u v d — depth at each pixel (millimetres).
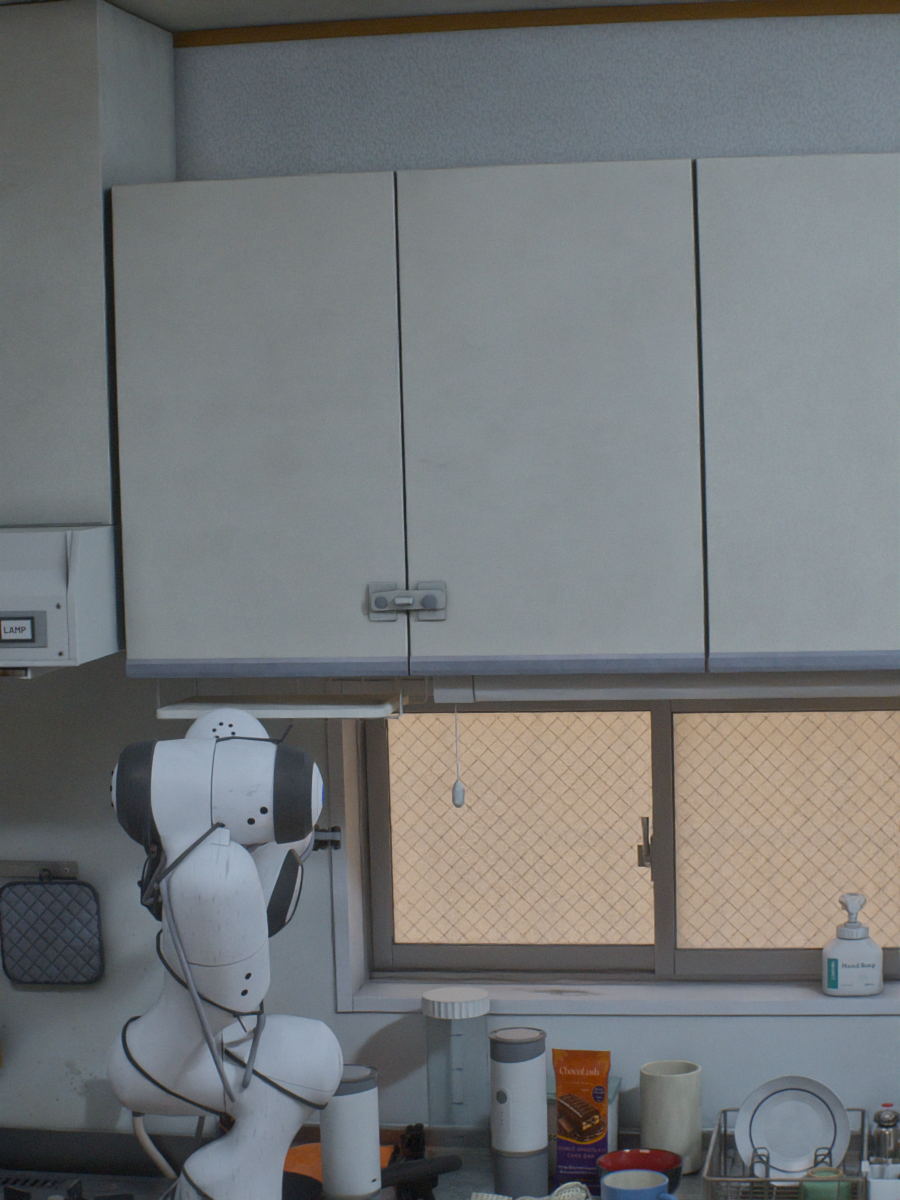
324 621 3097
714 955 3488
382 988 3529
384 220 3047
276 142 3419
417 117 3383
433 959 3586
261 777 2589
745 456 2993
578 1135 3220
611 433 3019
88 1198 3398
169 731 3503
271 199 3069
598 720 3527
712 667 3016
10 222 3131
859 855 3449
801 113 3293
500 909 3571
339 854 3469
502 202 3021
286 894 2963
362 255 3055
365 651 3091
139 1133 3500
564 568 3041
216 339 3094
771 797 3465
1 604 3010
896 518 2967
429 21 3361
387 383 3061
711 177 2975
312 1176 3332
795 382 2976
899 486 2964
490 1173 3346
